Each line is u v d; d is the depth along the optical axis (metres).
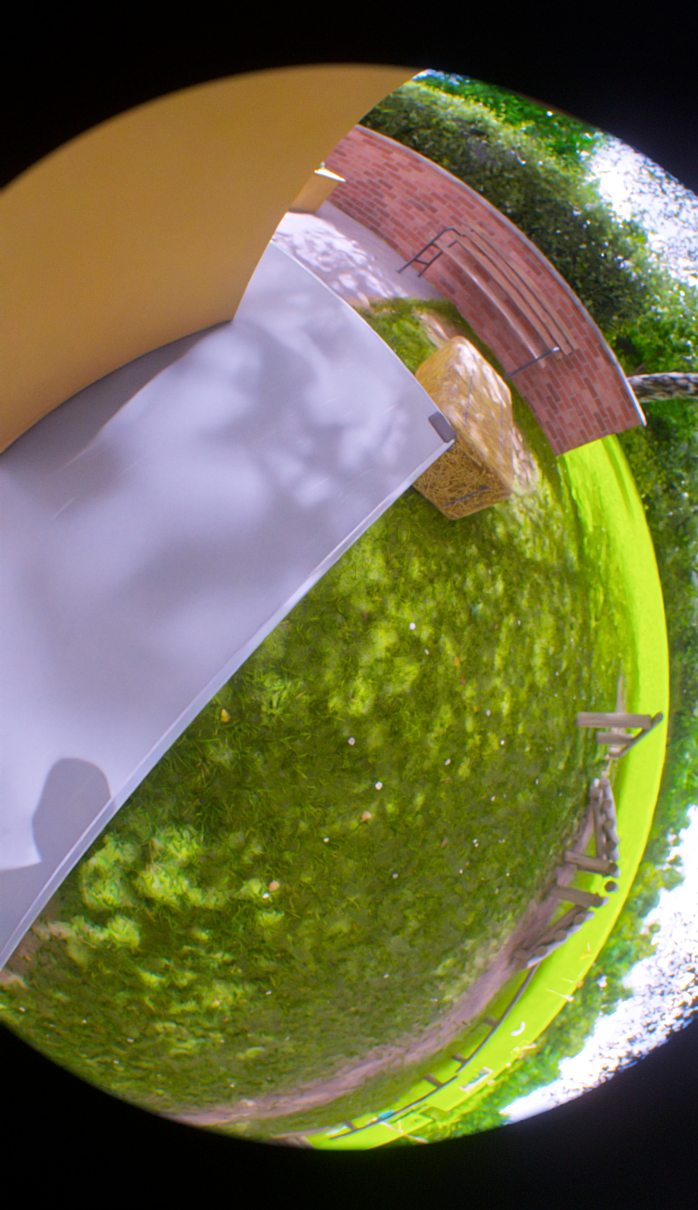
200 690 0.109
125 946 0.416
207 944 0.553
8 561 0.072
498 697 1.408
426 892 1.029
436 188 1.083
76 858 0.067
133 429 0.103
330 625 0.950
